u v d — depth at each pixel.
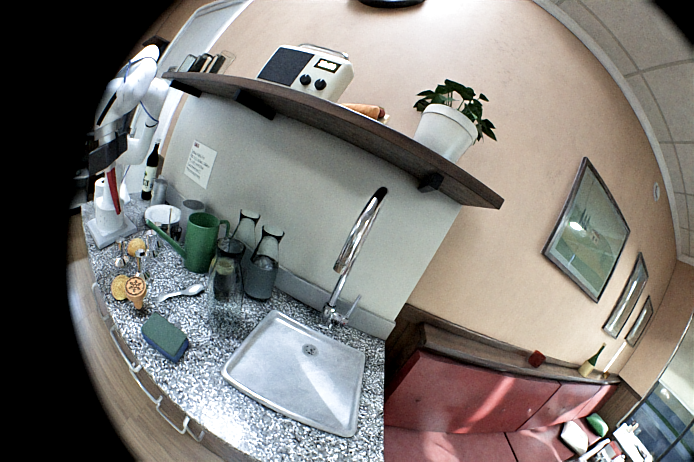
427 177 0.458
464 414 0.684
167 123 0.306
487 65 0.476
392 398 0.604
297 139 0.471
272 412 0.235
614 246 0.711
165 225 0.322
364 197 0.541
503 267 0.677
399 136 0.309
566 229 0.649
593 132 0.563
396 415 0.635
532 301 0.736
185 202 0.375
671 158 0.488
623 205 0.676
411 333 0.707
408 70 0.470
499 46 0.448
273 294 0.535
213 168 0.441
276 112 0.429
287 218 0.530
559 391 0.796
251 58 0.354
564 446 0.766
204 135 0.392
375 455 0.260
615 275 0.788
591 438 0.843
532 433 0.900
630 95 0.462
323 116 0.313
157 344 0.124
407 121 0.522
